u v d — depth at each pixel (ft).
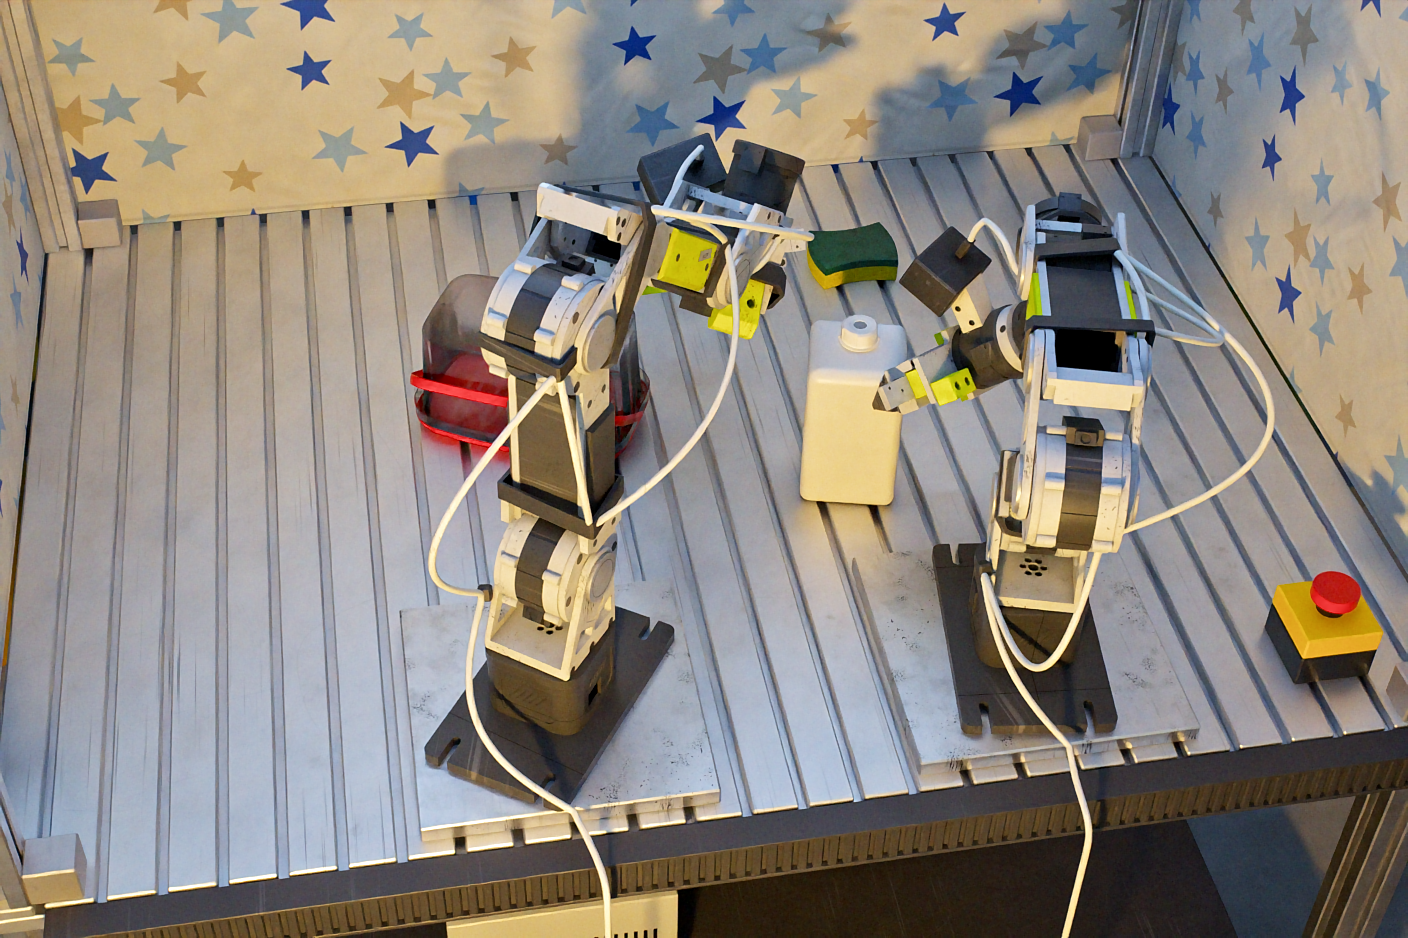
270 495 6.057
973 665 5.433
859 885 7.479
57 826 5.087
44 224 6.783
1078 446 4.418
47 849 4.890
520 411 4.436
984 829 5.234
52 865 4.855
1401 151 5.621
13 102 6.454
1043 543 4.438
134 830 5.082
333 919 5.008
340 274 6.810
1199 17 6.885
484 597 5.072
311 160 6.951
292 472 6.077
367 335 6.570
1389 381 5.832
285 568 5.777
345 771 5.235
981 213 7.174
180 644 5.552
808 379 5.705
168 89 6.666
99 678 5.454
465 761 5.154
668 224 5.100
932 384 5.394
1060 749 5.287
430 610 5.588
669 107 7.067
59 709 5.374
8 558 5.720
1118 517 4.388
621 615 5.544
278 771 5.280
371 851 5.049
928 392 5.404
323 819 5.119
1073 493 4.382
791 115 7.182
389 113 6.880
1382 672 5.563
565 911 6.388
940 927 7.348
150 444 6.157
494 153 7.066
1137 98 7.246
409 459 6.130
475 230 7.079
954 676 5.404
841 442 5.835
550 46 6.815
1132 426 4.453
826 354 5.735
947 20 7.029
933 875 7.519
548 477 4.853
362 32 6.652
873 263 6.793
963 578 5.676
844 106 7.197
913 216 7.127
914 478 6.138
